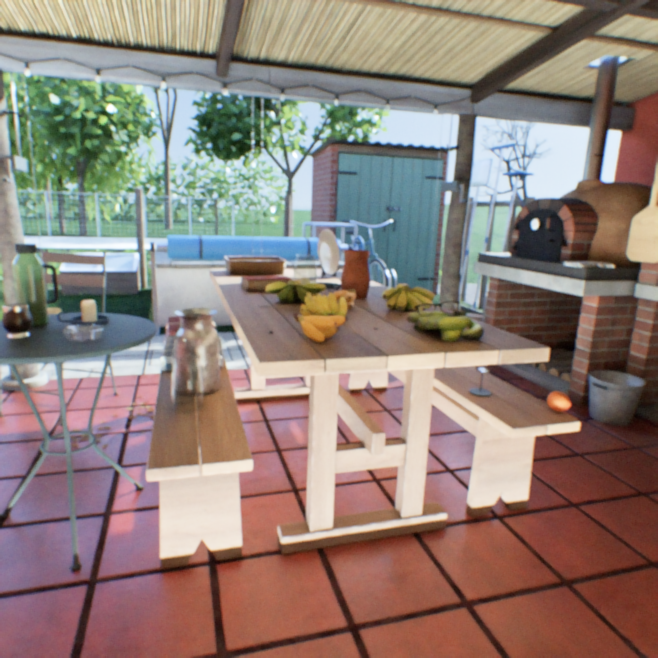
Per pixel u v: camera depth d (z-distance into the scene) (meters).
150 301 6.070
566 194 3.460
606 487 2.152
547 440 2.593
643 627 1.411
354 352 1.328
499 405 1.829
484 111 3.550
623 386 2.728
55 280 1.743
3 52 2.703
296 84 3.157
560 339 4.167
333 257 2.912
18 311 1.514
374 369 1.305
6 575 1.528
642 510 1.988
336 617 1.411
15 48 2.713
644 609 1.478
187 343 1.778
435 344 1.438
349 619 1.410
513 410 1.786
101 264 2.801
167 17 2.629
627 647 1.343
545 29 2.724
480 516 1.912
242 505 1.932
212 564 1.610
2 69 2.766
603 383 2.789
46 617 1.378
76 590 1.478
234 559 1.637
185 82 2.980
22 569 1.555
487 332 1.611
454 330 1.488
